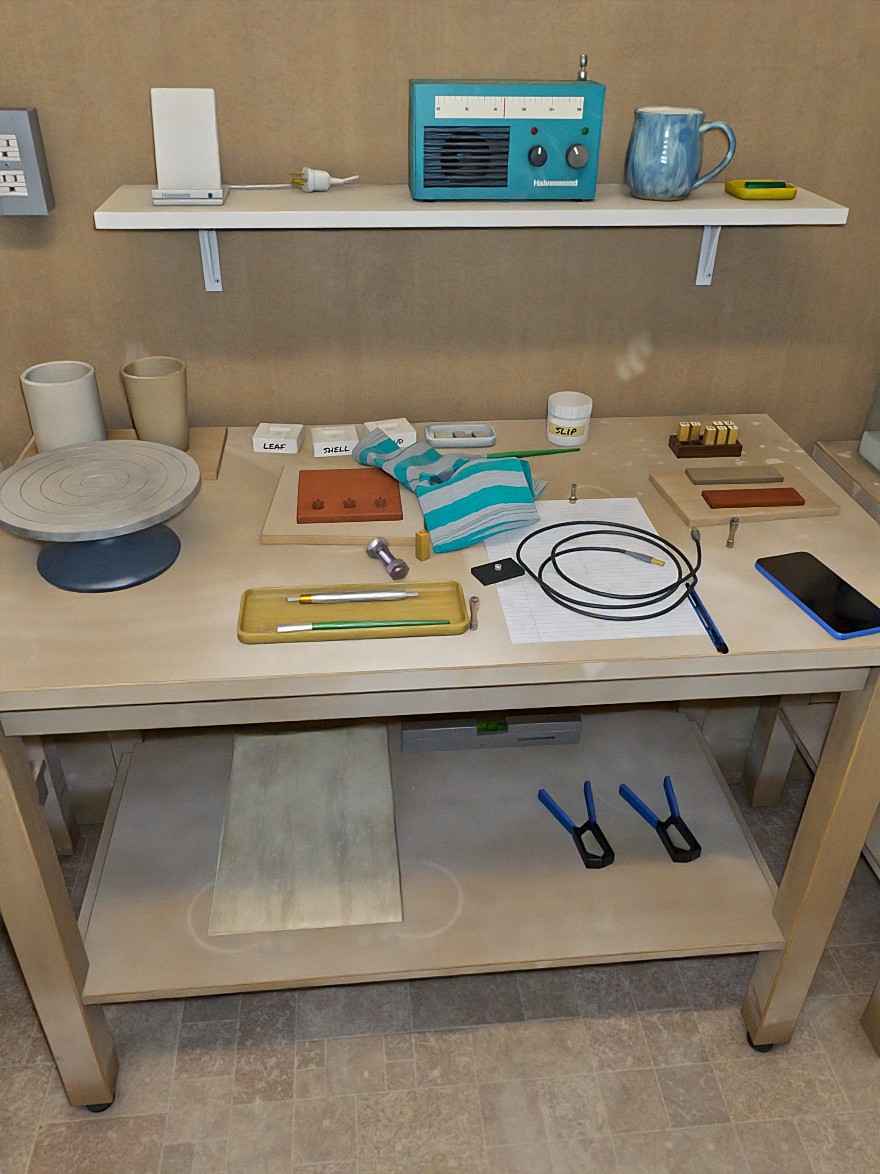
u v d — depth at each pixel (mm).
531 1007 1458
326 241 1238
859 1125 1314
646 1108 1329
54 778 1602
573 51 1147
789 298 1343
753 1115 1323
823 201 1149
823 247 1308
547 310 1318
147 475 1013
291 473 1206
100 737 1652
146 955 1222
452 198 1107
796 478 1216
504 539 1094
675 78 1174
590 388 1387
